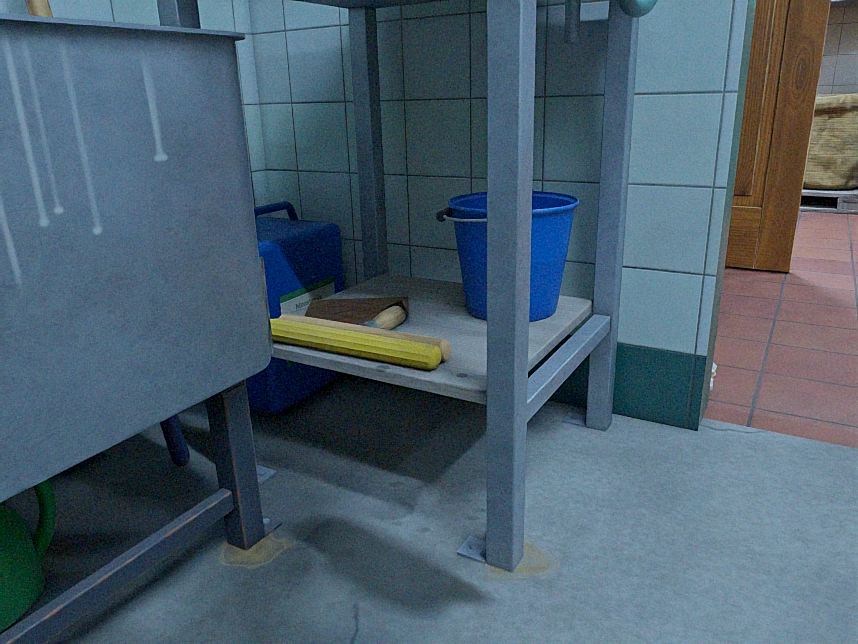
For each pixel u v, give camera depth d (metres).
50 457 0.607
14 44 0.530
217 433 0.886
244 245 0.780
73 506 1.054
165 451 1.213
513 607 0.821
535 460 1.147
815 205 3.343
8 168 0.540
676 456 1.145
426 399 1.389
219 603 0.841
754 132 2.148
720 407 1.315
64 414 0.613
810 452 1.144
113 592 0.760
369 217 1.364
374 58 1.276
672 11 1.044
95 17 1.162
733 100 1.037
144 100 0.639
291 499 1.057
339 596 0.848
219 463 0.904
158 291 0.685
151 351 0.688
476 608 0.821
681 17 1.040
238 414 0.882
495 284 0.761
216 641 0.782
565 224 1.039
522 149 0.704
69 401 0.616
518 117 0.689
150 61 0.638
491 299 0.770
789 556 0.893
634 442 1.195
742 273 2.247
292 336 0.996
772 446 1.167
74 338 0.611
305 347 1.002
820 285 2.088
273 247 1.250
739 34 1.007
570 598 0.832
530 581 0.864
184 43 0.669
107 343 0.642
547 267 1.047
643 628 0.782
